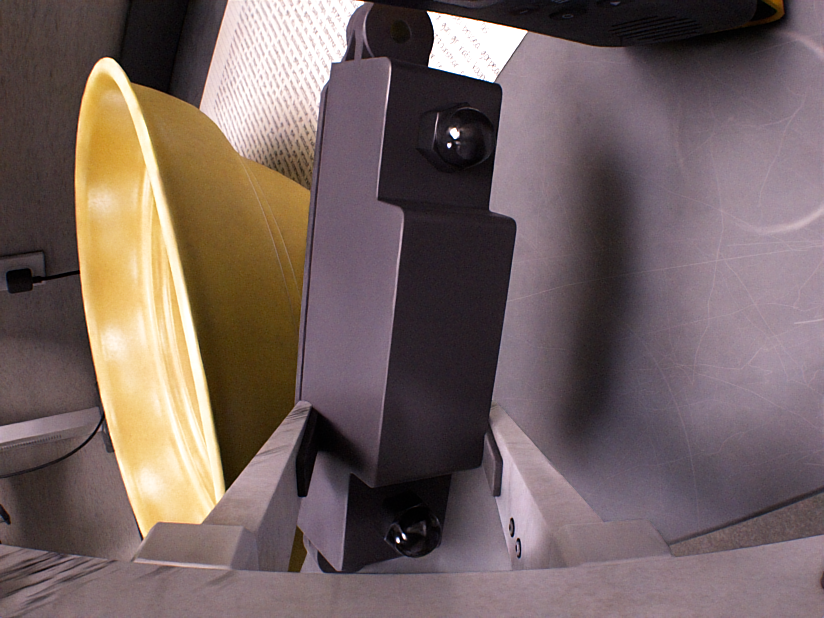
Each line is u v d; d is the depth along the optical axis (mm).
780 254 153
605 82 193
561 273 224
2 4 460
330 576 60
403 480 128
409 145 122
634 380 203
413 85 119
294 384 216
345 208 133
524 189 232
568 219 217
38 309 928
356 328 129
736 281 166
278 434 127
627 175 193
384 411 121
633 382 203
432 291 120
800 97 140
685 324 183
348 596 57
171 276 419
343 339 134
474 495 288
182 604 54
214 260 198
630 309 200
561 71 207
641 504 206
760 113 151
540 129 220
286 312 219
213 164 220
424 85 120
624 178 194
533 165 226
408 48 143
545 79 214
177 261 178
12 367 1049
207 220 202
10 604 50
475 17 134
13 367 1051
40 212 736
